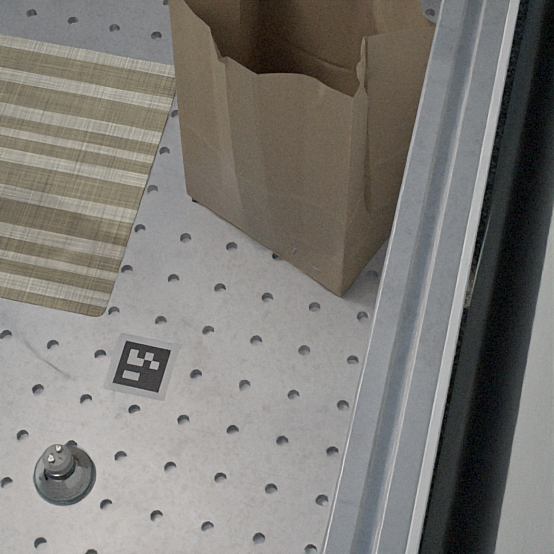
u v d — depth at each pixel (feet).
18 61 5.145
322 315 4.640
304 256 4.611
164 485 4.366
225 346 4.591
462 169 2.464
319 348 4.583
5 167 4.926
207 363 4.562
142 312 4.654
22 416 4.482
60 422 4.470
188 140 4.506
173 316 4.645
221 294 4.682
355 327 4.618
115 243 4.774
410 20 3.988
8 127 5.006
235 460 4.402
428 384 2.270
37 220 4.821
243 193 4.444
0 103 5.057
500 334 3.526
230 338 4.604
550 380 1.913
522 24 8.348
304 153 4.070
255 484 4.363
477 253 7.611
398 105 4.144
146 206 4.849
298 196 4.283
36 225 4.812
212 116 4.222
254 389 4.516
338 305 4.657
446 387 2.267
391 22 4.087
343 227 4.280
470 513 3.186
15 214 4.834
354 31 4.315
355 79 4.514
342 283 4.581
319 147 3.997
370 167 4.350
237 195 4.509
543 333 2.197
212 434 4.444
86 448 4.427
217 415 4.475
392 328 2.318
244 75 3.799
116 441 4.437
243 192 4.436
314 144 3.999
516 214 4.052
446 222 2.414
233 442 4.431
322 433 4.441
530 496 1.851
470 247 2.389
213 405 4.492
